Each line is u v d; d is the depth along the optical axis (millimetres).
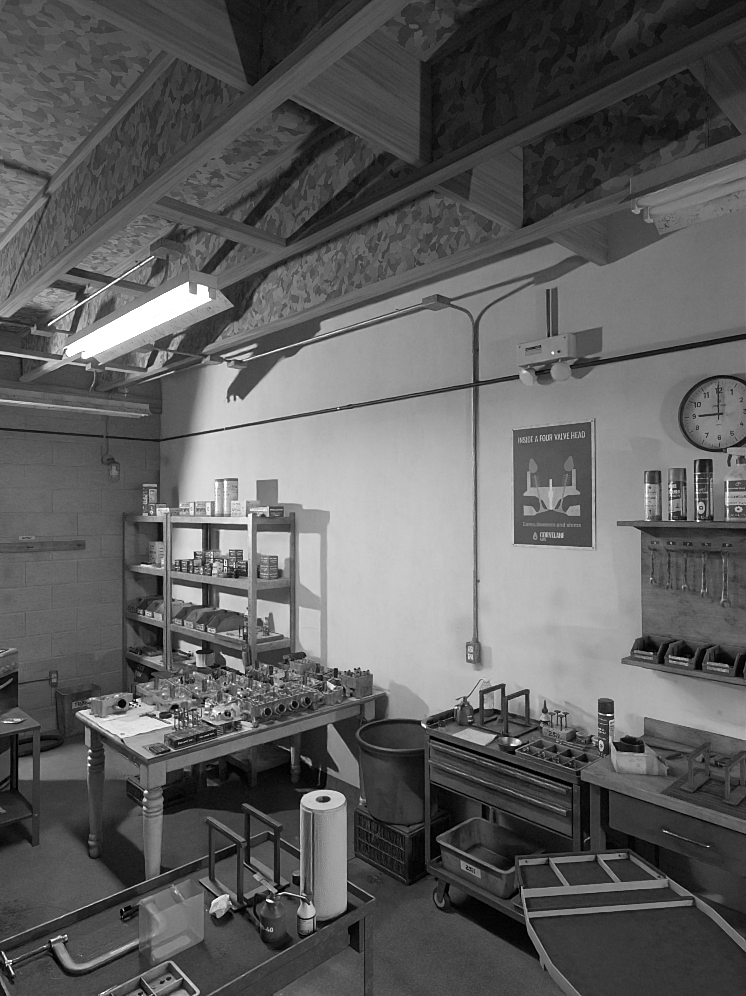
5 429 5128
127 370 4824
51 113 2354
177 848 3506
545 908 1771
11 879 3216
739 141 1392
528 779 2539
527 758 2601
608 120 2261
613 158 2246
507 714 2913
